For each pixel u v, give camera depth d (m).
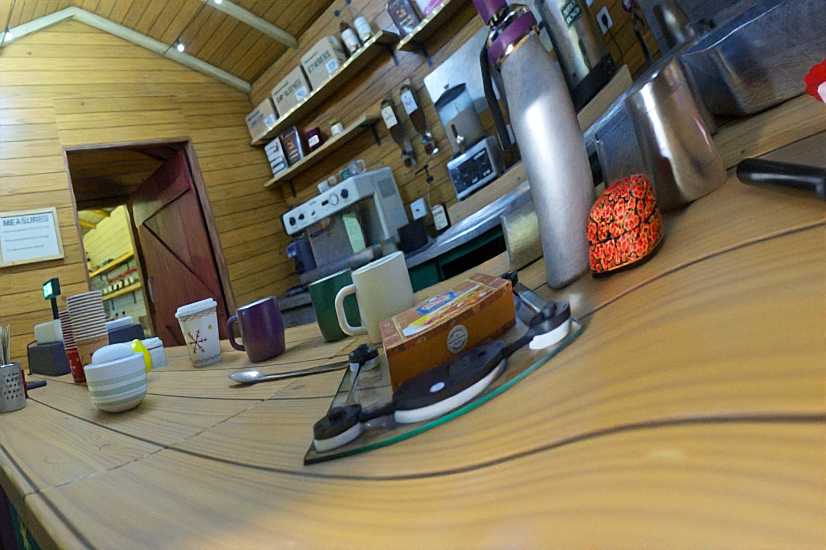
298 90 2.393
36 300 2.012
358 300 0.423
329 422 0.213
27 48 2.677
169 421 0.443
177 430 0.398
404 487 0.112
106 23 2.895
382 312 0.380
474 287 0.233
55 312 1.425
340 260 1.770
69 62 2.717
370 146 2.045
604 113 0.444
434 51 1.601
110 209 5.486
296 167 2.416
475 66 1.354
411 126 1.770
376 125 2.002
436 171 1.610
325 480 0.171
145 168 3.975
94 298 0.980
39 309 1.995
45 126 2.462
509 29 0.202
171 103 2.802
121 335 1.371
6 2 2.382
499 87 1.071
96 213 5.520
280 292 2.383
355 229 1.754
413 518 0.083
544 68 0.168
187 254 2.700
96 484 0.301
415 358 0.223
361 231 1.804
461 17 1.412
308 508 0.151
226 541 0.155
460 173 1.261
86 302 0.974
